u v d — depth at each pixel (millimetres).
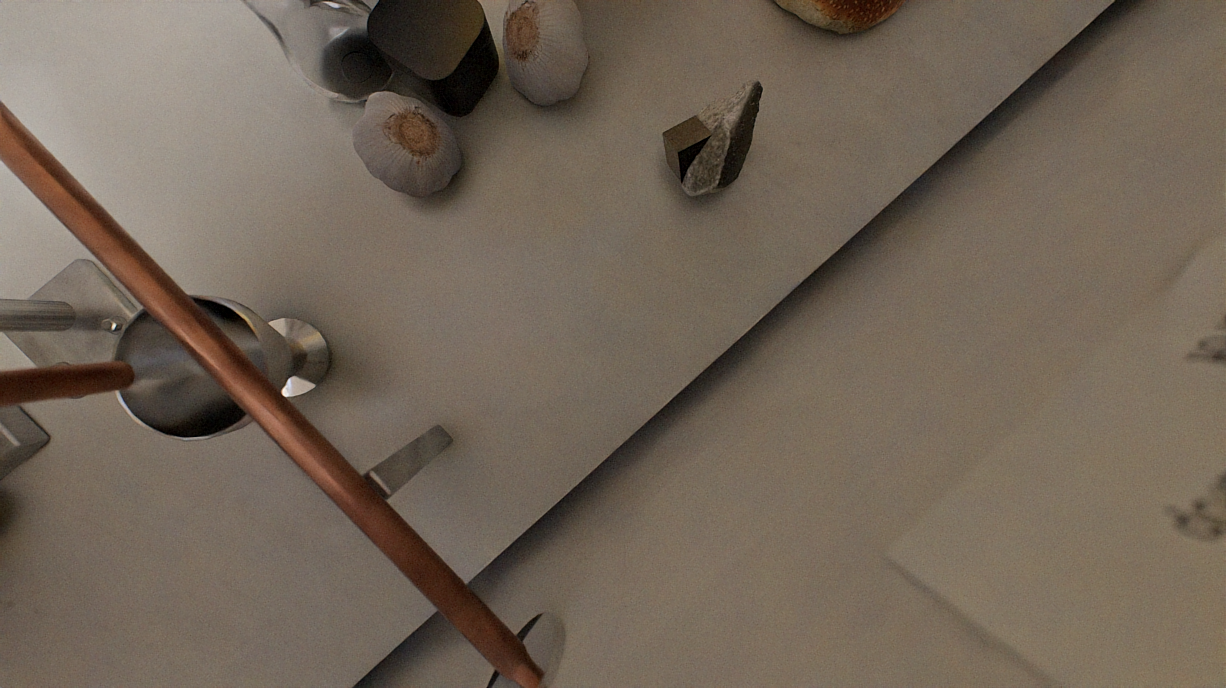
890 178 220
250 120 199
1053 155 171
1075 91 209
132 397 152
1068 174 151
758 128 215
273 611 202
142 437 197
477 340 207
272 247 200
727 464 156
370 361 204
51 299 189
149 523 198
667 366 214
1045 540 66
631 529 169
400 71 175
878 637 73
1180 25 185
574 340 210
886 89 220
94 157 194
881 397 124
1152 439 66
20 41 192
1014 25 224
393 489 142
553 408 210
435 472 207
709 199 214
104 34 194
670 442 215
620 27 210
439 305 206
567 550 197
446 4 166
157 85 196
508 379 208
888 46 219
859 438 117
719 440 177
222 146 198
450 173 189
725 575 111
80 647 197
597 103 210
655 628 113
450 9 166
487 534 209
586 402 211
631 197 211
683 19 212
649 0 211
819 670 75
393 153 163
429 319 206
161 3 196
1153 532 58
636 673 105
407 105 164
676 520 150
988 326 116
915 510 87
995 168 202
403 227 204
